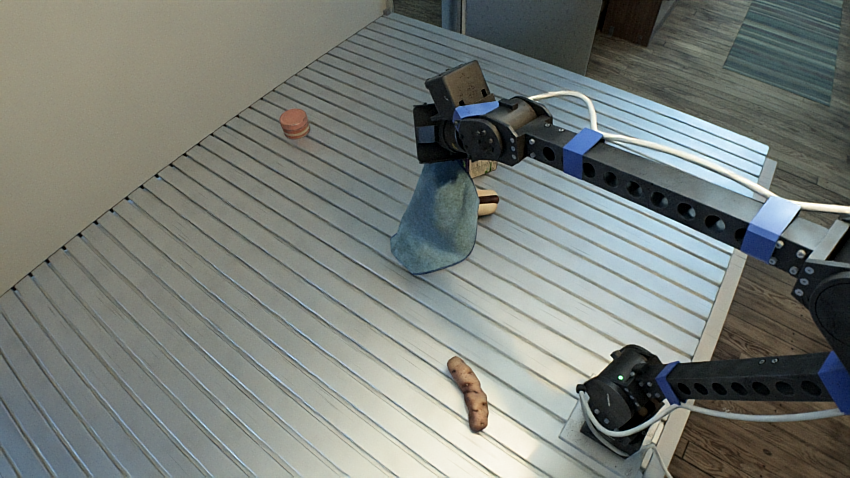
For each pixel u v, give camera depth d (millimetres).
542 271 971
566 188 1107
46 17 824
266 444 782
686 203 400
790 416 408
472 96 598
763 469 1344
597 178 474
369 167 1182
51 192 987
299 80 1420
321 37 1459
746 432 1415
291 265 1005
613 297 927
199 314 953
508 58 1453
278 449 776
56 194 999
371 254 1014
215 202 1126
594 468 738
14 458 766
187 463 763
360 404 819
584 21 1916
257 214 1097
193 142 1251
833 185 2032
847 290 292
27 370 871
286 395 833
